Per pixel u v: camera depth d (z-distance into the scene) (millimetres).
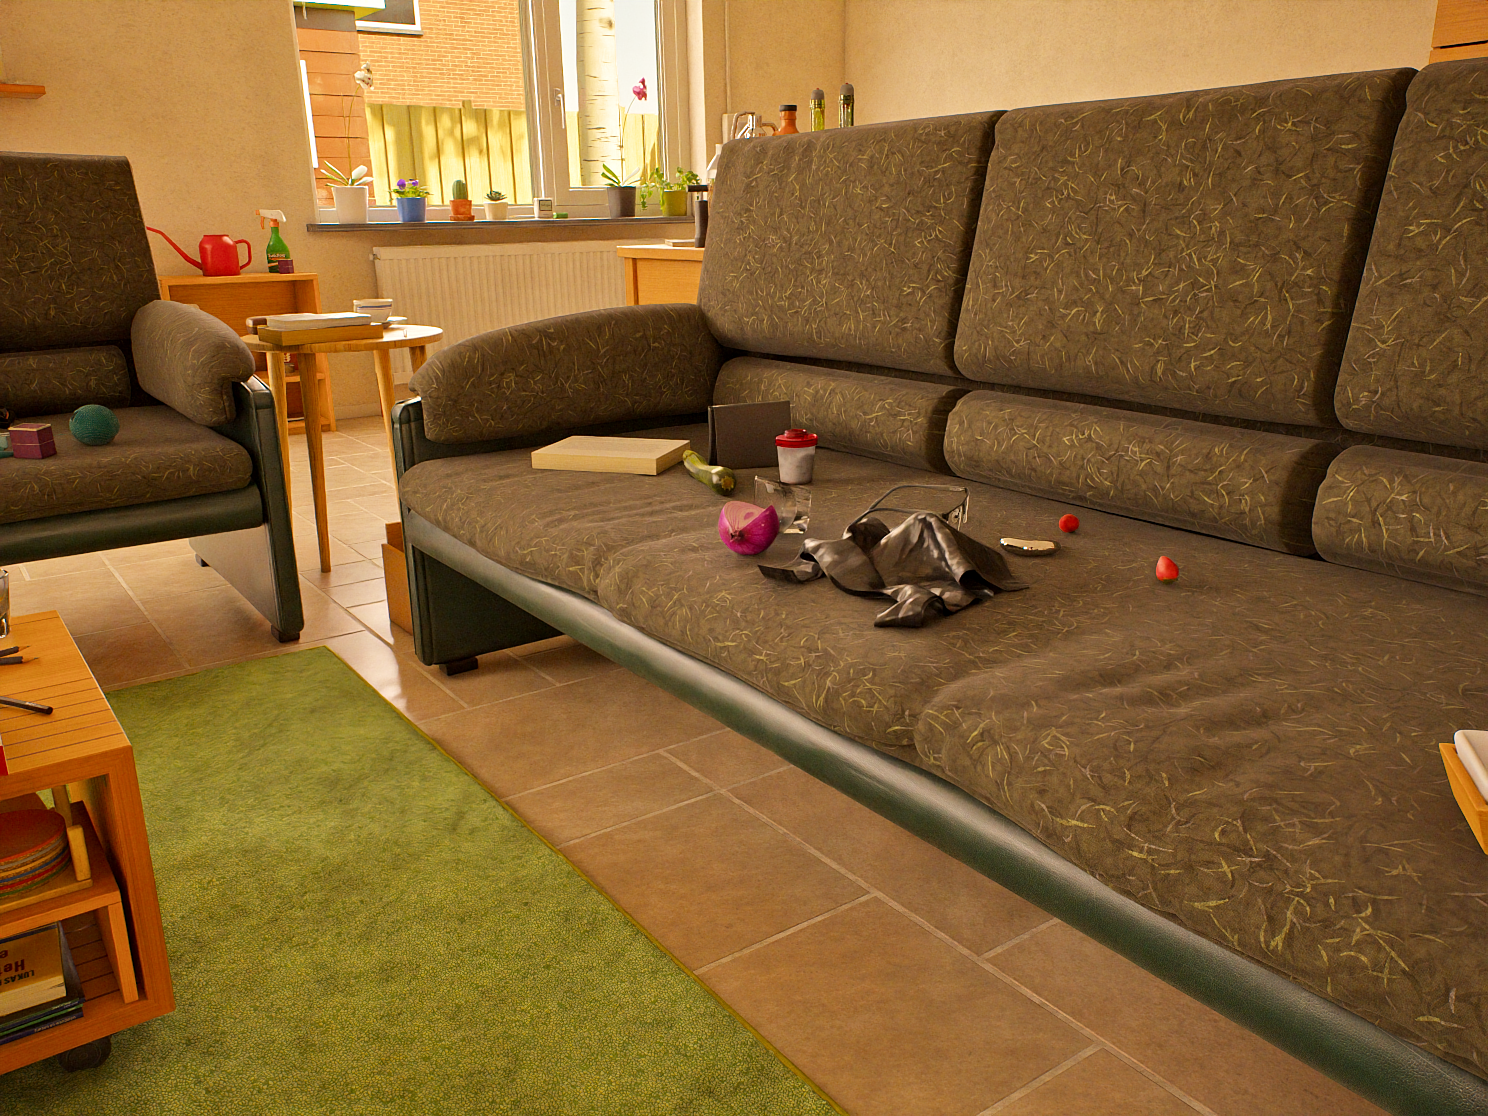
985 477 1698
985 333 1651
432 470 1927
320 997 1256
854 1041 1188
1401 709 949
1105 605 1206
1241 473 1354
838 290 1892
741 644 1208
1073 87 4838
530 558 1576
